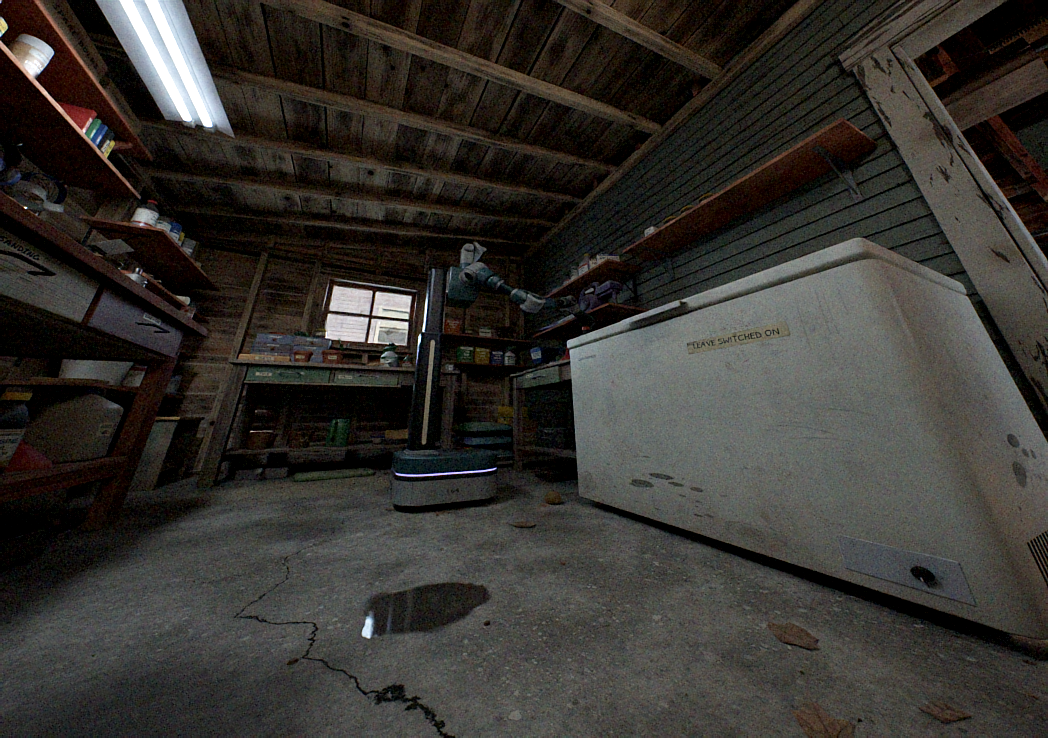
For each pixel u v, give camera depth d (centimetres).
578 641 50.9
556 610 59.1
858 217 120.5
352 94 168.6
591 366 136.4
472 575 72.7
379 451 264.2
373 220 279.7
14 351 107.0
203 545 92.0
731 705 39.3
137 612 59.9
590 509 124.1
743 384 82.7
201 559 82.7
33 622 57.2
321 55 150.2
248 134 180.2
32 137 116.0
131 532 103.6
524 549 86.9
